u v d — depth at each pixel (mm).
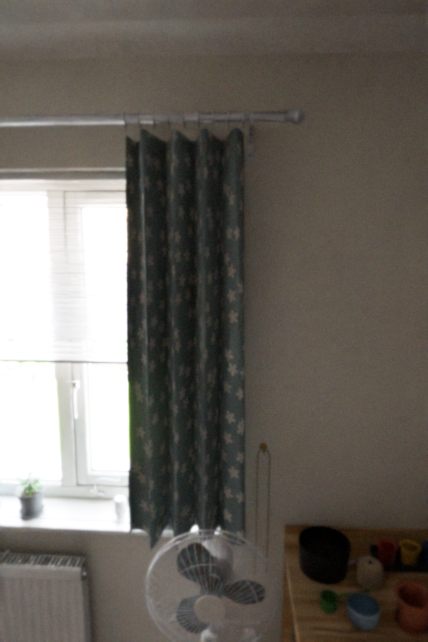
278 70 1308
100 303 1496
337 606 1244
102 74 1337
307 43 1286
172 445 1390
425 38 1263
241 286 1256
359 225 1360
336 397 1444
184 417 1366
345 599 1270
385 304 1391
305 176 1348
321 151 1334
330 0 1144
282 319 1416
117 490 1690
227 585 1084
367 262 1375
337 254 1377
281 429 1471
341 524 1509
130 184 1314
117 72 1334
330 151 1333
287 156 1342
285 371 1441
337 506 1500
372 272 1379
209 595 1029
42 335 1529
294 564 1416
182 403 1344
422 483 1471
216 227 1319
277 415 1465
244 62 1310
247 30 1269
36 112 1365
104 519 1565
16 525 1527
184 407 1362
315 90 1310
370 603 1200
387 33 1259
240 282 1252
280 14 1213
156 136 1269
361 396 1439
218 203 1326
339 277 1387
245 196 1367
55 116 1254
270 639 1591
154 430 1354
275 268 1394
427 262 1365
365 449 1465
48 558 1540
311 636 1144
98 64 1334
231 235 1256
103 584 1596
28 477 1574
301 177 1349
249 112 1225
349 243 1370
